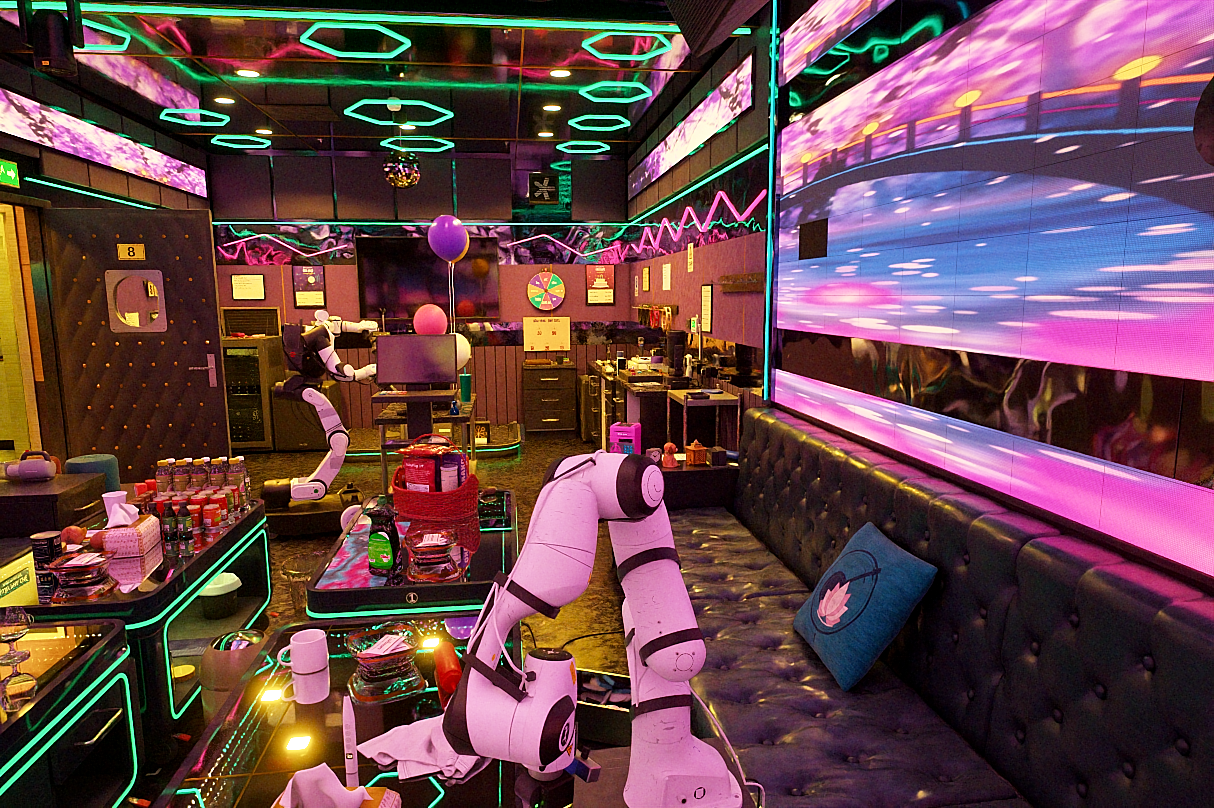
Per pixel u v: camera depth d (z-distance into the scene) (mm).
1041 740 1707
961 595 2027
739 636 2488
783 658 2332
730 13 2285
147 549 2820
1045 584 1723
